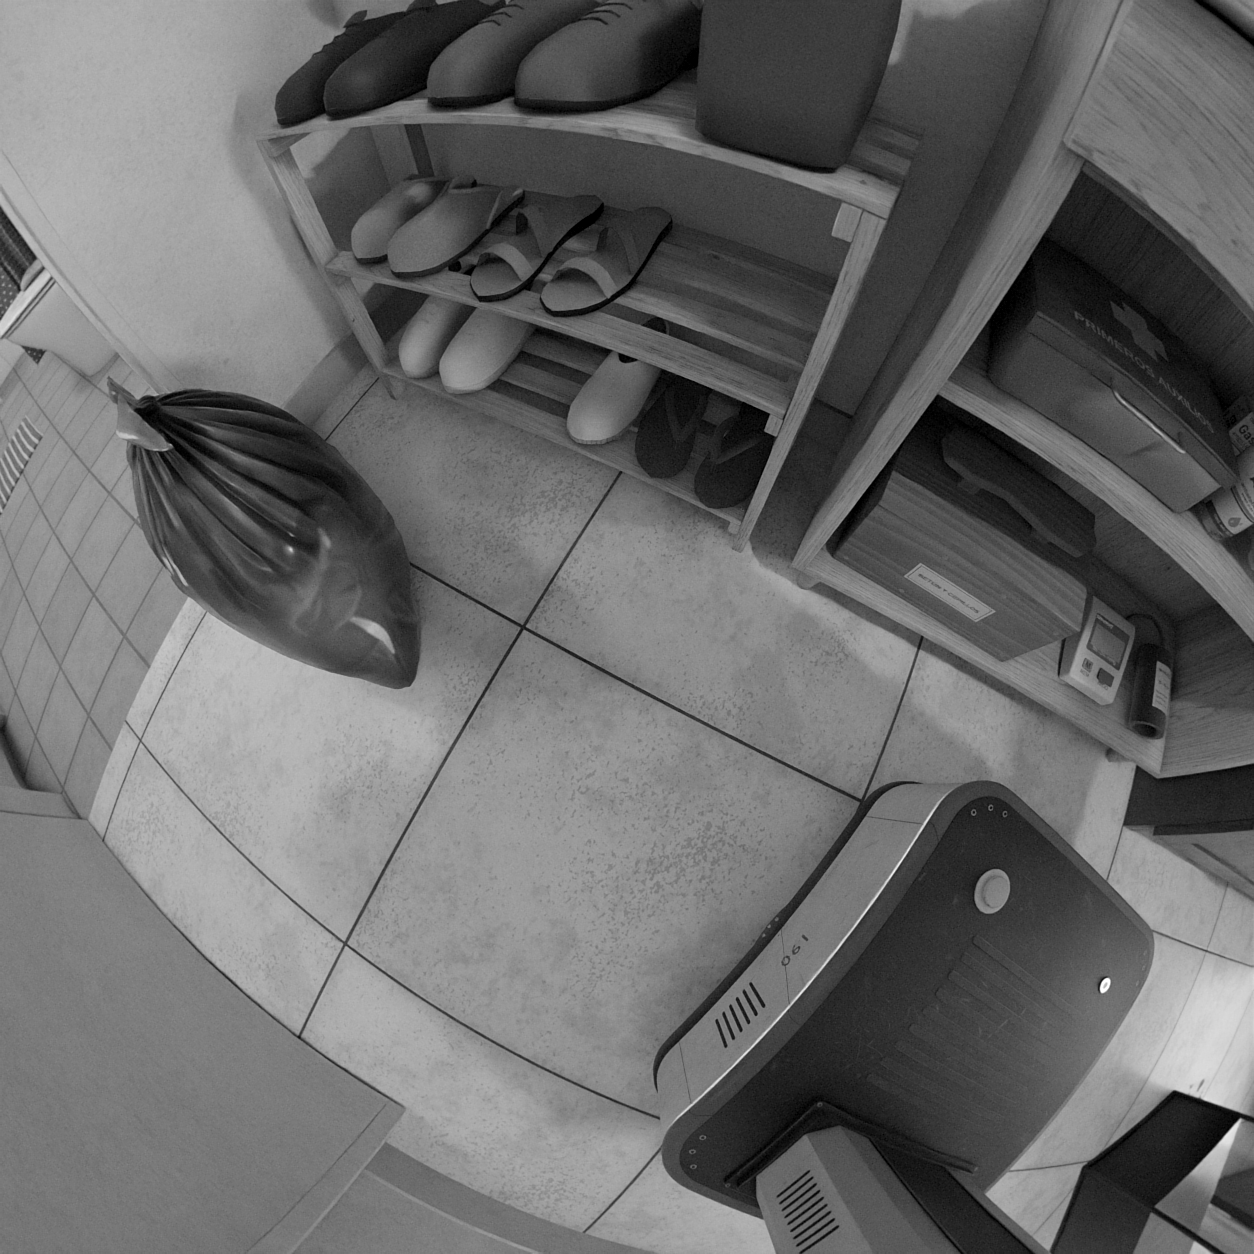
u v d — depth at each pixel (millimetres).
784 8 158
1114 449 301
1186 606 603
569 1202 476
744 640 763
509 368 817
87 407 987
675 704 734
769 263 571
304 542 475
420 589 789
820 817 681
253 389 733
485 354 755
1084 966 368
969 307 261
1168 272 276
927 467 537
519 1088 553
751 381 502
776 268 567
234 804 675
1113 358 246
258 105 397
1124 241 291
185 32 185
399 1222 338
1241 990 437
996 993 372
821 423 830
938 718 722
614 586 789
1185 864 603
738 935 631
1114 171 117
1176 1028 464
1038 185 165
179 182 382
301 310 736
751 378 504
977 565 509
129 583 798
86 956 360
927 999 377
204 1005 475
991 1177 274
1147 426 245
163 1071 297
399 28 277
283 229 601
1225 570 287
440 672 748
